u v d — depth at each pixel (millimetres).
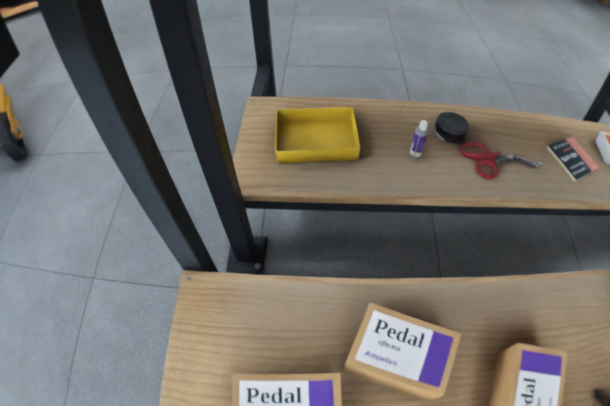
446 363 435
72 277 775
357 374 475
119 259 807
